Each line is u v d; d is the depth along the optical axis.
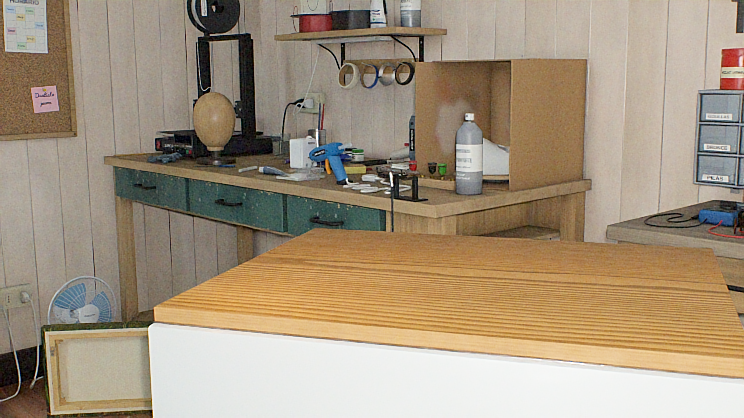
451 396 1.011
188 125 3.399
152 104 3.279
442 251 1.482
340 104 3.087
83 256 3.156
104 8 3.103
